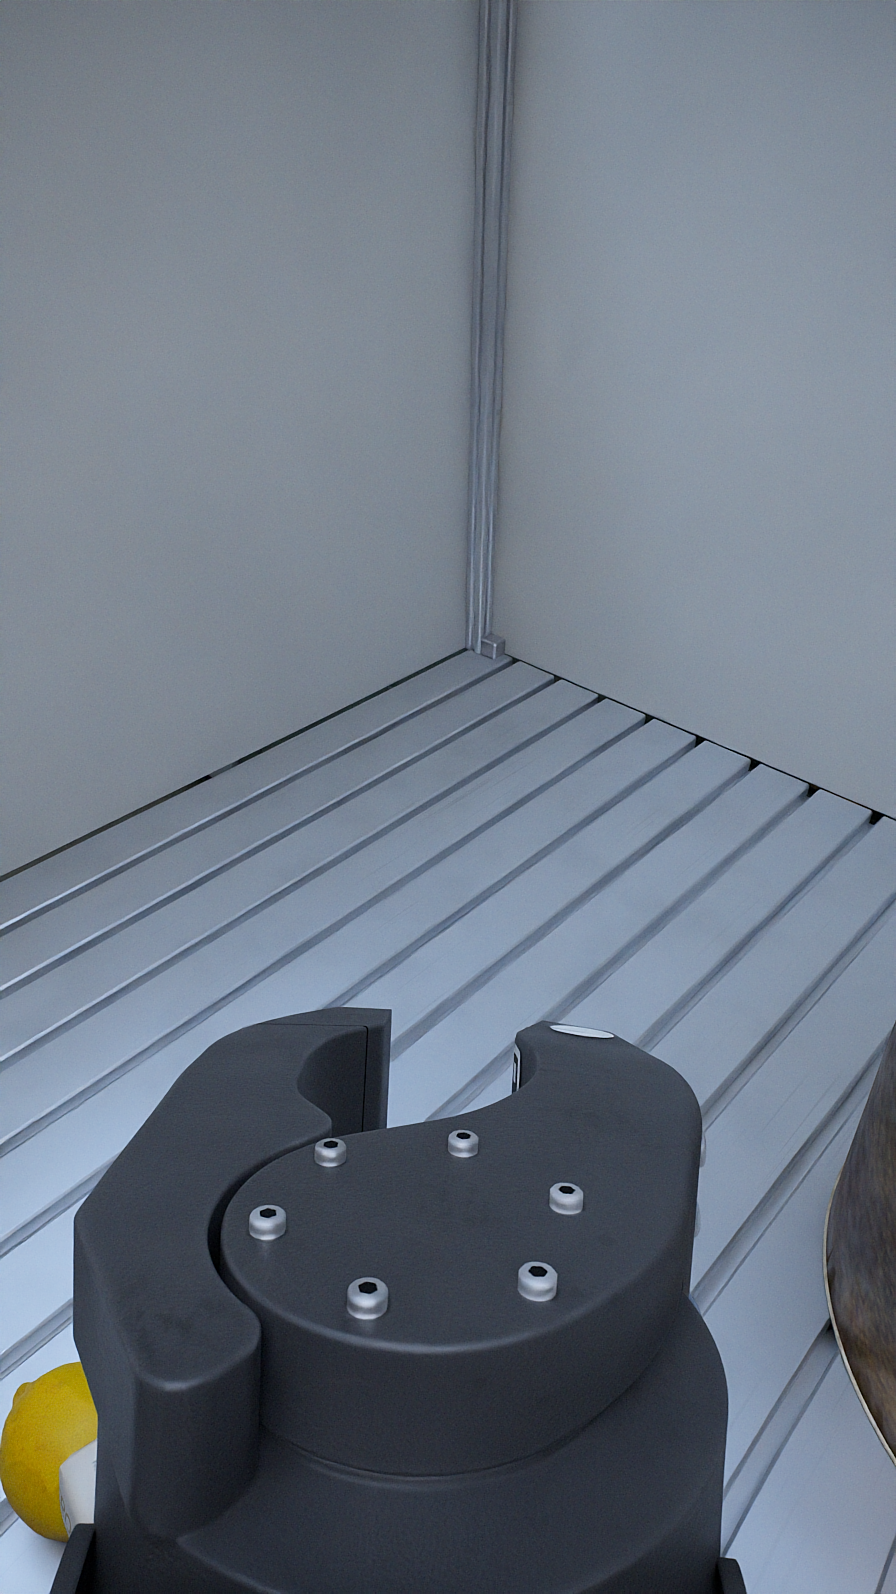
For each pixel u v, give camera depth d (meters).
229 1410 0.083
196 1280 0.094
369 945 0.675
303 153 0.668
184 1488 0.082
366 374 0.783
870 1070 0.610
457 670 0.986
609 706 0.931
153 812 0.794
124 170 0.590
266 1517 0.084
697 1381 0.103
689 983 0.649
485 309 0.827
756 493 0.754
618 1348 0.097
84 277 0.598
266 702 0.851
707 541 0.800
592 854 0.755
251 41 0.615
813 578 0.752
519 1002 0.635
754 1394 0.450
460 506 0.929
